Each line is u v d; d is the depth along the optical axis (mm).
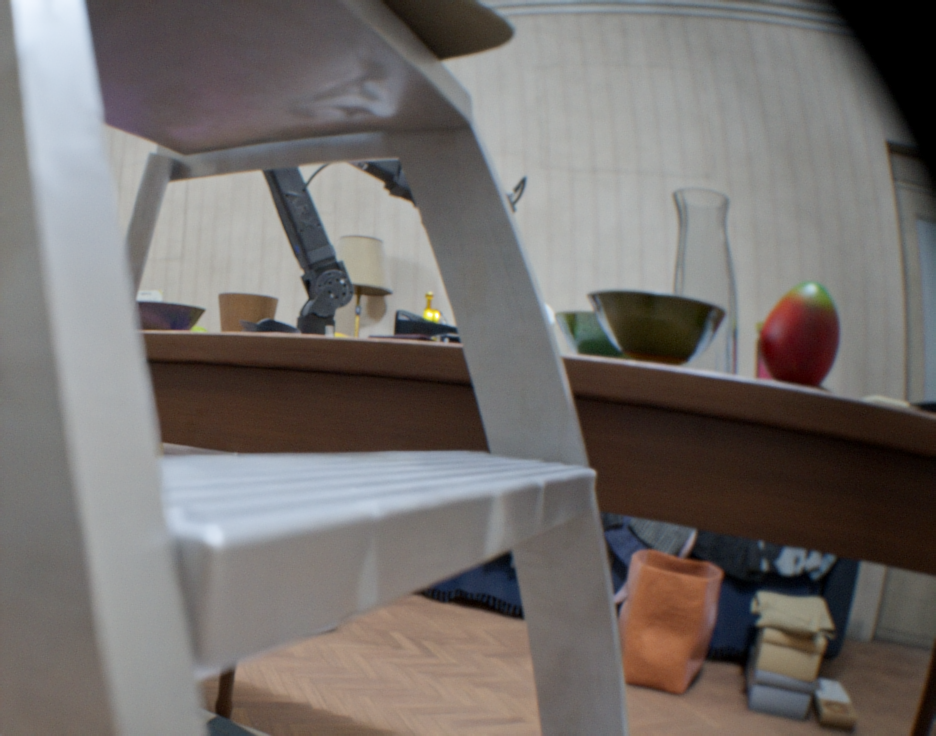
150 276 4787
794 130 2125
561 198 3037
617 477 518
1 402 118
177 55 356
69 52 127
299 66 354
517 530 249
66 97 123
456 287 426
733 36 2216
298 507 147
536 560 411
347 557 148
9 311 117
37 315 112
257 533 124
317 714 1676
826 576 1716
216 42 335
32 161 114
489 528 221
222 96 413
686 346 467
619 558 2231
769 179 2283
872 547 363
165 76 388
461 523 199
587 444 534
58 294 111
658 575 1797
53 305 110
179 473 180
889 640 2083
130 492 114
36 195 113
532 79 3020
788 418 373
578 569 393
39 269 112
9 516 117
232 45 337
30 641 114
